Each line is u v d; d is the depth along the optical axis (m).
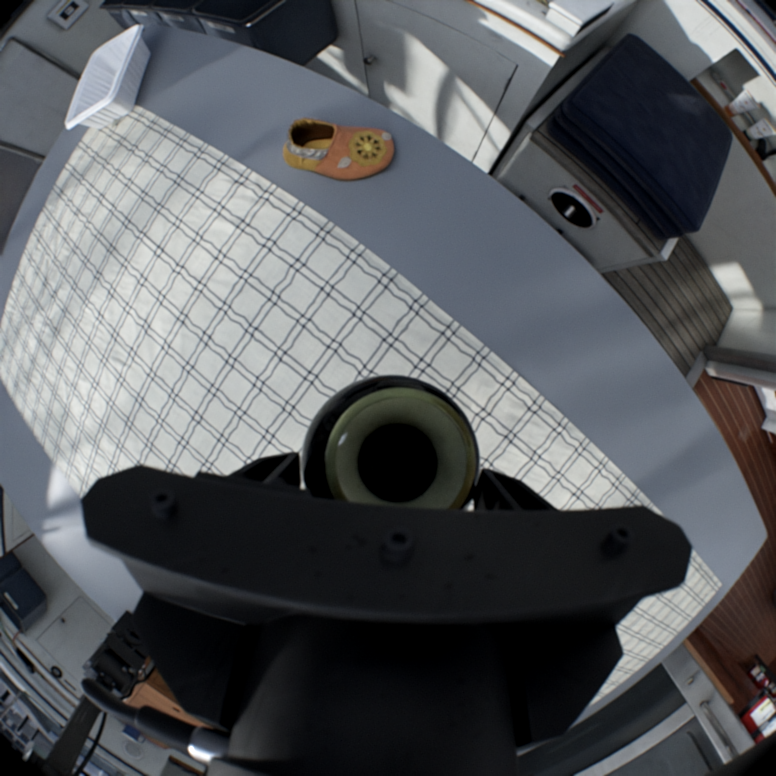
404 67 0.673
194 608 0.062
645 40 0.478
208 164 0.361
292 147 0.314
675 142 0.513
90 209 0.366
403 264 0.380
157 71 0.331
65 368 0.401
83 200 0.363
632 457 0.409
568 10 0.280
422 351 0.393
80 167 0.353
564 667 0.056
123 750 0.779
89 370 0.401
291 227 0.374
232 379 0.400
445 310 0.387
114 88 0.265
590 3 0.272
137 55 0.286
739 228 0.793
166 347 0.395
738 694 0.562
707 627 1.453
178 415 0.407
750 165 0.542
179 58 0.328
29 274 0.378
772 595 1.466
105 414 0.410
